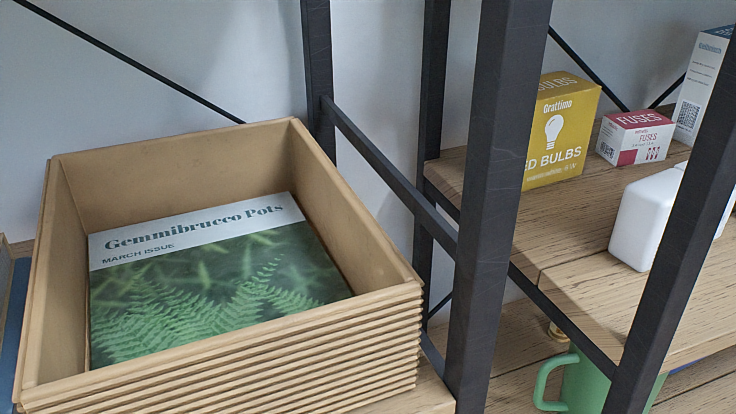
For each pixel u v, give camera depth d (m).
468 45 0.700
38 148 0.566
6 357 0.406
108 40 0.541
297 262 0.523
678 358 0.440
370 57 0.657
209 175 0.587
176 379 0.322
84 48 0.537
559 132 0.615
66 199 0.505
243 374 0.344
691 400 0.781
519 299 1.010
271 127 0.587
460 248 0.353
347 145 0.706
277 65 0.618
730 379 0.811
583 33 0.761
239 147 0.584
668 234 0.374
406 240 0.828
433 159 0.703
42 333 0.333
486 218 0.321
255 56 0.604
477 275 0.343
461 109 0.746
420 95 0.672
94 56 0.544
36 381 0.302
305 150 0.549
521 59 0.273
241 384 0.347
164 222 0.580
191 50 0.575
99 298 0.483
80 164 0.530
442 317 0.951
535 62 0.278
